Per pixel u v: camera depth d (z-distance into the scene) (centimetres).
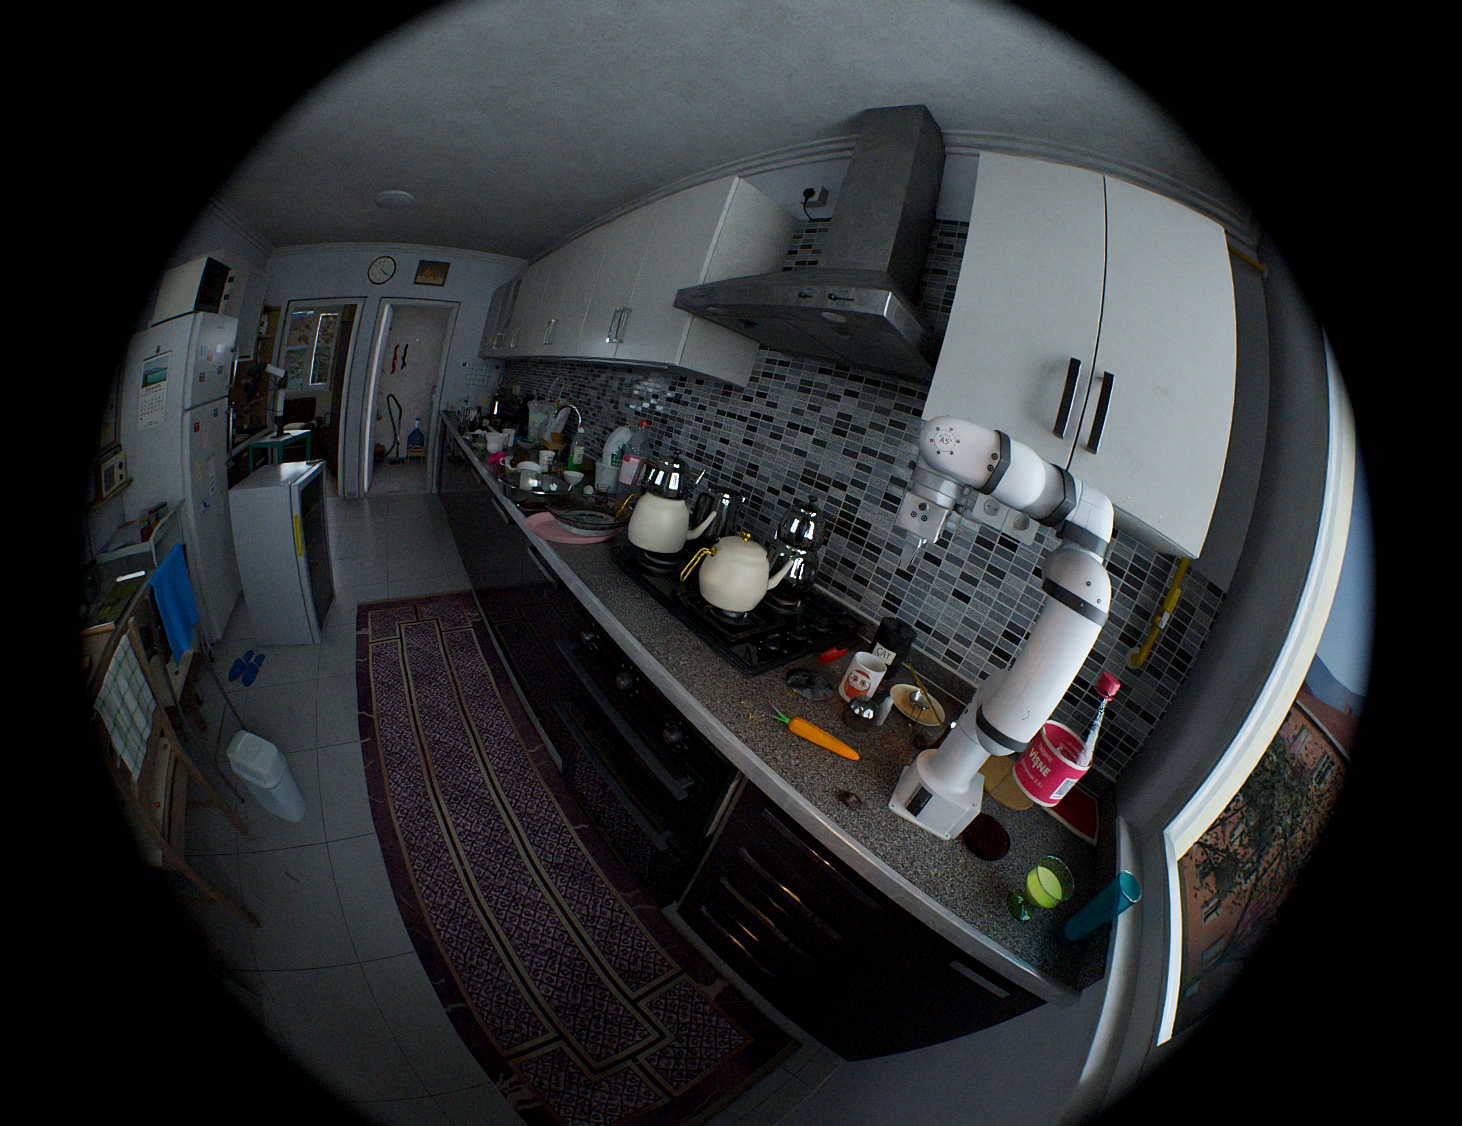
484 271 277.9
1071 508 37.9
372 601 185.7
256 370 107.4
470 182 123.0
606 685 92.5
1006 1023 28.7
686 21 28.1
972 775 52.8
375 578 206.0
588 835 122.1
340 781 92.6
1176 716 48.3
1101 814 57.6
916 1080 29.2
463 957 64.9
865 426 108.4
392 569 221.8
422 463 446.8
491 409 311.0
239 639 106.5
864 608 115.9
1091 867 44.8
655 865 90.6
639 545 109.6
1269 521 25.7
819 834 54.0
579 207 177.2
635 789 90.3
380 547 239.2
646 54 43.8
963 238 73.3
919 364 75.3
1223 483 39.5
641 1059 54.1
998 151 51.0
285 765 66.6
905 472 102.2
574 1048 52.0
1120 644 64.9
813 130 80.3
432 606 204.8
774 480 133.7
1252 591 30.3
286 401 302.5
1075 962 26.5
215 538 90.8
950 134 55.9
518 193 149.1
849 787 61.3
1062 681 35.2
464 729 142.5
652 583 101.0
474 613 213.9
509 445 224.6
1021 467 38.3
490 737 144.8
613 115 80.6
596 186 148.1
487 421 261.9
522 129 81.6
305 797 77.4
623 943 89.1
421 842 91.9
